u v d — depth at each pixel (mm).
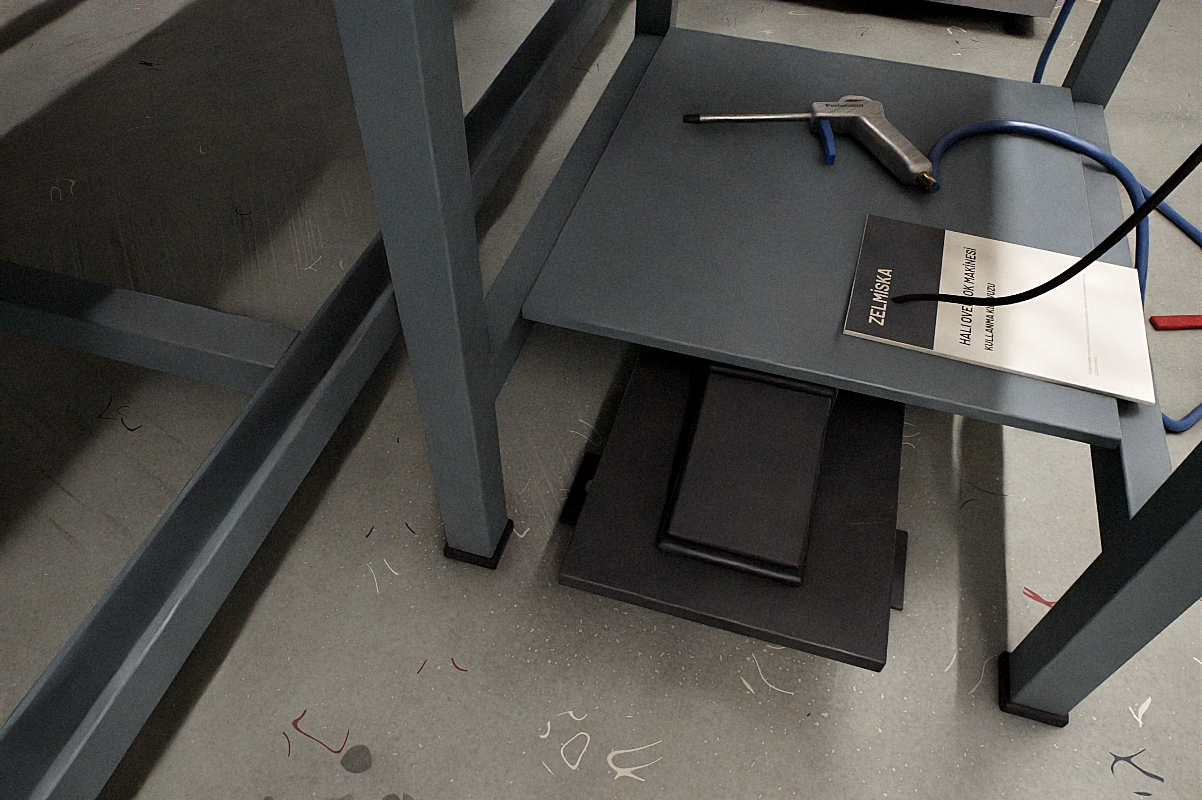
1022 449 820
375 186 447
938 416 846
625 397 680
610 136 804
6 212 1031
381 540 738
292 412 571
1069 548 747
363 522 750
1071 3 999
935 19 1429
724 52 893
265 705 641
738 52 894
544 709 643
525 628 687
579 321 620
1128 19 801
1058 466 807
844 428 663
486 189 795
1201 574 481
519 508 763
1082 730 641
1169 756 630
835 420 669
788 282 652
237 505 521
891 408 678
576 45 967
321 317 632
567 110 1213
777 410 606
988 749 631
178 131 1156
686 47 899
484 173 780
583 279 649
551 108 1215
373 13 373
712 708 647
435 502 765
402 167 432
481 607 698
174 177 1085
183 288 947
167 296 938
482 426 603
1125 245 710
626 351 896
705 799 603
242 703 642
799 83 853
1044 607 709
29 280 653
